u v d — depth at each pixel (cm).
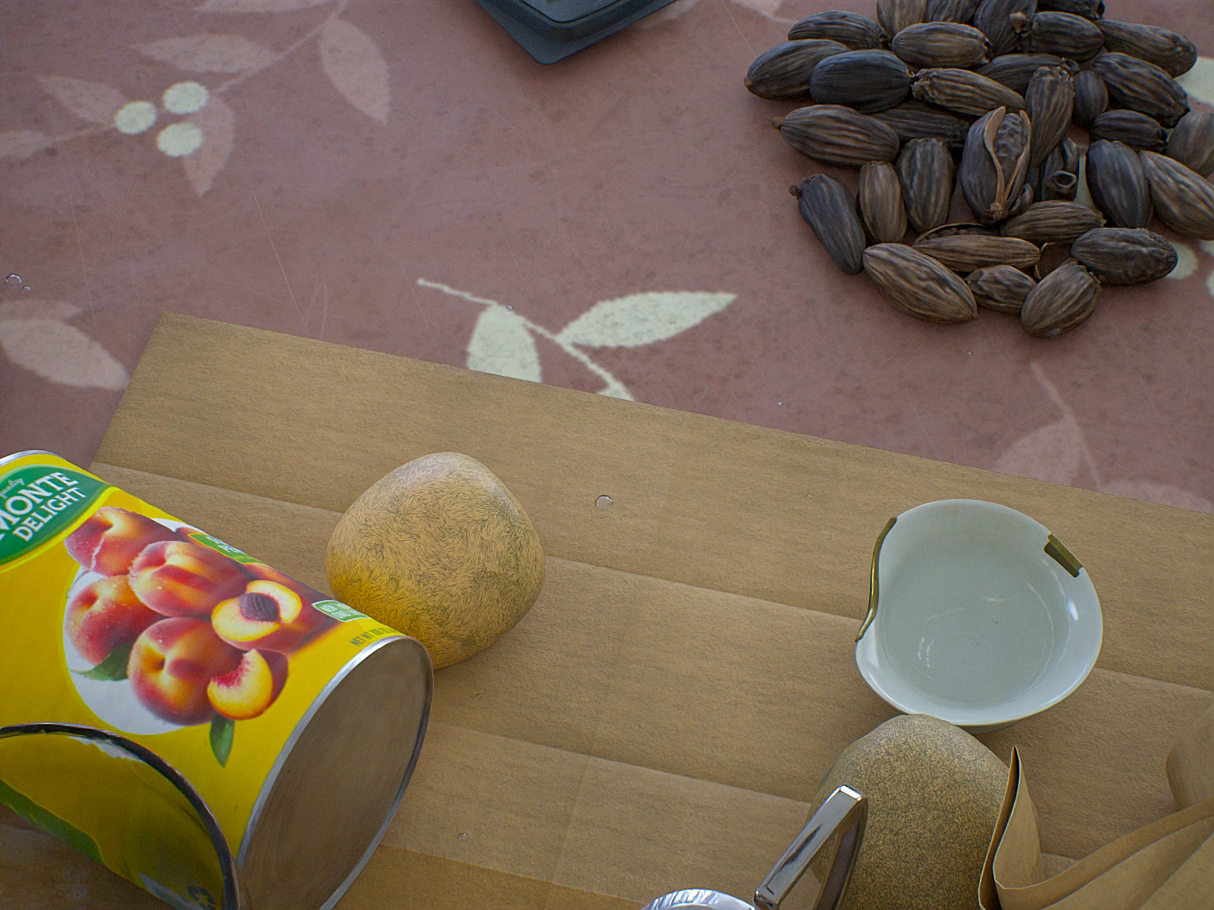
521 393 64.1
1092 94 69.3
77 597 51.5
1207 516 61.4
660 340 65.6
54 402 64.7
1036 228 66.5
